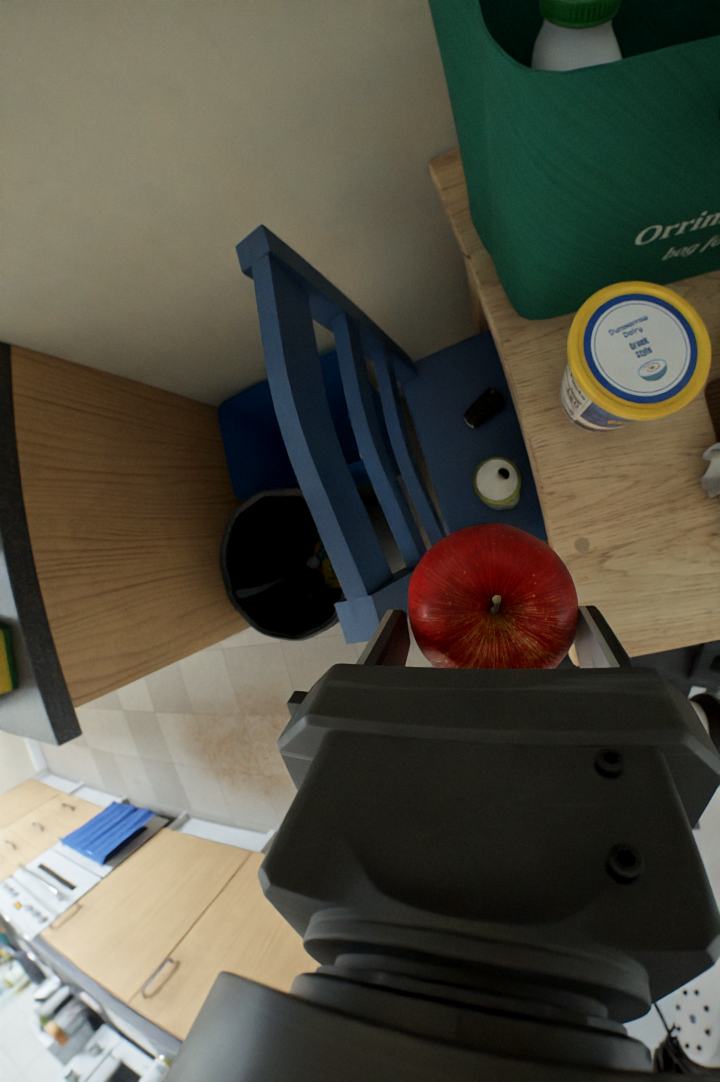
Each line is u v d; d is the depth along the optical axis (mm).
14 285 331
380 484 396
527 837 54
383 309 637
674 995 459
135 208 304
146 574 604
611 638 113
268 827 1503
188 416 776
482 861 52
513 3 126
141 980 767
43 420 464
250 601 717
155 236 351
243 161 289
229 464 835
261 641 1371
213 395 815
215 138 256
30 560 423
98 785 2054
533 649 126
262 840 1435
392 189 366
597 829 52
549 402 313
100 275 376
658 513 289
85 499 518
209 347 622
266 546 798
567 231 183
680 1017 217
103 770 1987
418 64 216
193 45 169
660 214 166
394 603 299
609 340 200
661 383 192
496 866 51
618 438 295
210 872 1244
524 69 93
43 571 437
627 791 56
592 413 246
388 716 87
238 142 267
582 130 111
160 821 1622
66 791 2031
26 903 1052
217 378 743
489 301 319
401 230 441
